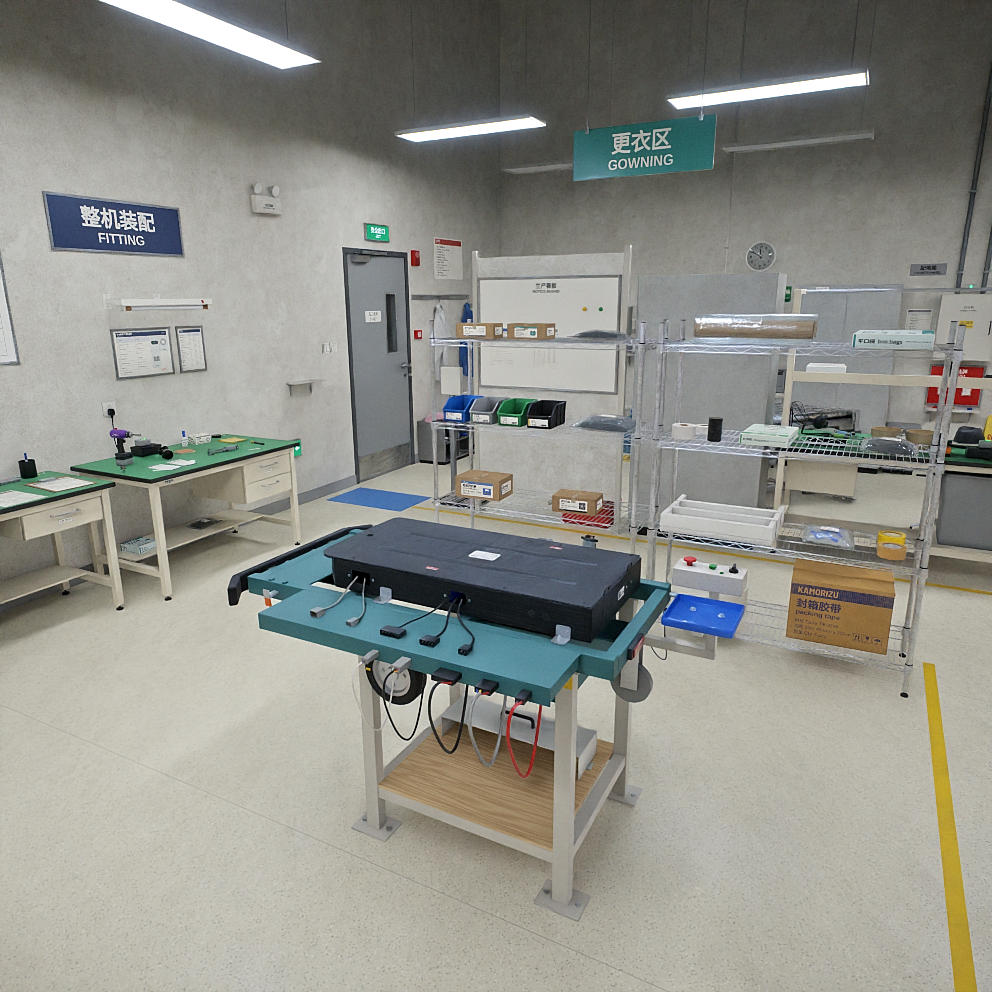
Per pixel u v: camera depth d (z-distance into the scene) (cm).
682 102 499.0
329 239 620.0
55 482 397.3
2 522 369.9
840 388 708.7
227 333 535.1
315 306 614.1
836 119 699.9
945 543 454.8
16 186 397.3
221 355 532.5
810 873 223.4
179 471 422.1
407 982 188.9
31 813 252.3
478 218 836.3
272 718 307.3
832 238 724.0
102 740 293.3
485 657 187.0
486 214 851.5
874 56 675.1
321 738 293.1
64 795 261.2
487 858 230.0
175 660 357.3
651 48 761.4
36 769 275.8
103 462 446.8
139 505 486.5
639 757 279.5
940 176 672.6
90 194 433.6
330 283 627.4
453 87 760.4
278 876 223.6
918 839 237.2
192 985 188.8
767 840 236.9
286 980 189.8
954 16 642.4
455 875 223.3
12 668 351.3
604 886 218.8
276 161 558.1
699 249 784.4
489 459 578.8
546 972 191.4
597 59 788.8
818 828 242.1
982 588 437.4
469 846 235.0
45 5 400.4
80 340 438.1
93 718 308.7
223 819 248.2
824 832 240.3
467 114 790.3
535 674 178.5
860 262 717.5
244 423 559.4
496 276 539.5
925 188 679.8
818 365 472.4
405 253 717.2
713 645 228.8
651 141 449.2
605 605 201.8
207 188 505.6
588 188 824.9
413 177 716.3
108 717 309.3
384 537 249.3
